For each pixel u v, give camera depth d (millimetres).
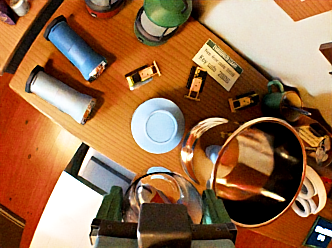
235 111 673
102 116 538
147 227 129
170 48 591
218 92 650
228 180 638
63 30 433
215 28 639
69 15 482
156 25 446
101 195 549
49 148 1226
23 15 474
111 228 151
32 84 410
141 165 582
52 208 495
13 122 1115
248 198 545
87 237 533
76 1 485
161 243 127
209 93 640
